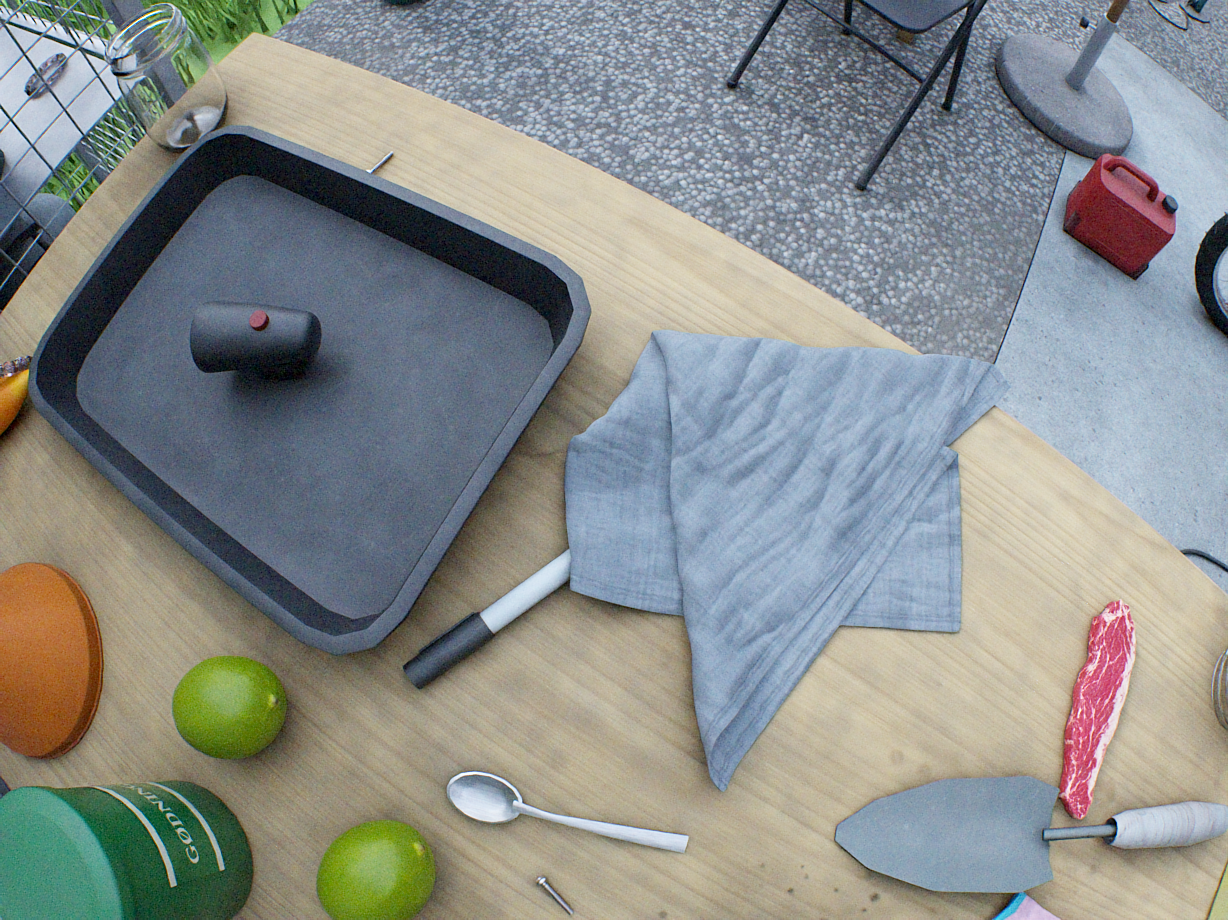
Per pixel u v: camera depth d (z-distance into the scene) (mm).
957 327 1446
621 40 1696
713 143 1585
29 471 449
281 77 550
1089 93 1598
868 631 412
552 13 1735
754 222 1519
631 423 422
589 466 423
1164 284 1492
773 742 396
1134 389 1405
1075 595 413
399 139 520
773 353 441
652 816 385
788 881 372
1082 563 419
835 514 426
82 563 429
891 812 379
